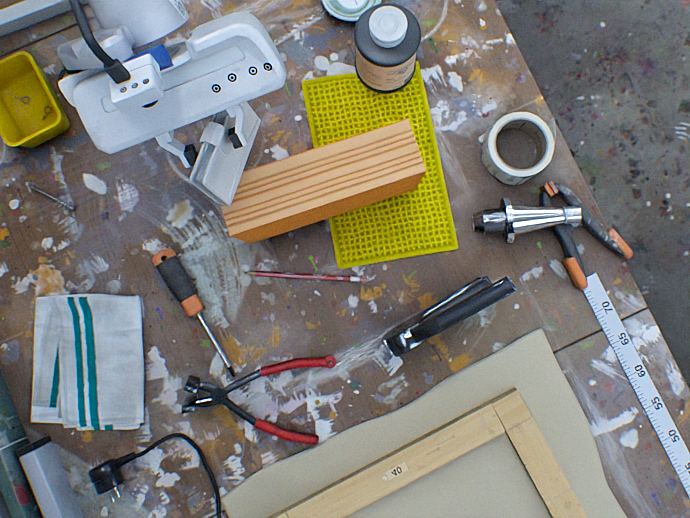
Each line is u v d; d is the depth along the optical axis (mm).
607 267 882
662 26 1844
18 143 837
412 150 739
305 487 842
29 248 872
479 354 866
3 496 770
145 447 846
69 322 854
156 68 471
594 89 1821
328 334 866
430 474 847
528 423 839
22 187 881
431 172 889
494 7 920
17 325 861
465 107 904
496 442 853
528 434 837
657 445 857
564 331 872
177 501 839
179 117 591
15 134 868
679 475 852
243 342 863
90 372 847
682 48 1838
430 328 741
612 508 845
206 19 912
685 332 1750
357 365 862
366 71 847
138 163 887
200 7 913
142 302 867
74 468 842
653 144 1806
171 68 553
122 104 458
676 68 1831
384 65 801
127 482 841
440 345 867
